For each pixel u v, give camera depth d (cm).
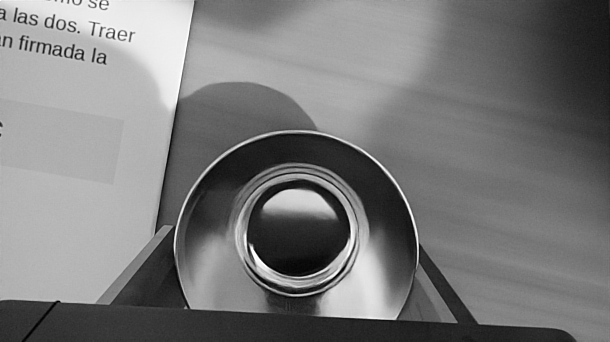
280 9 14.7
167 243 11.7
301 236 14.3
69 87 14.6
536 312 14.8
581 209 14.8
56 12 14.6
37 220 14.7
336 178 13.6
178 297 11.7
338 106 14.8
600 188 14.8
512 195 14.8
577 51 14.7
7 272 14.7
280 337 6.3
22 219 14.6
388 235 12.2
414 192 14.8
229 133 14.8
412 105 14.8
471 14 14.7
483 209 14.8
